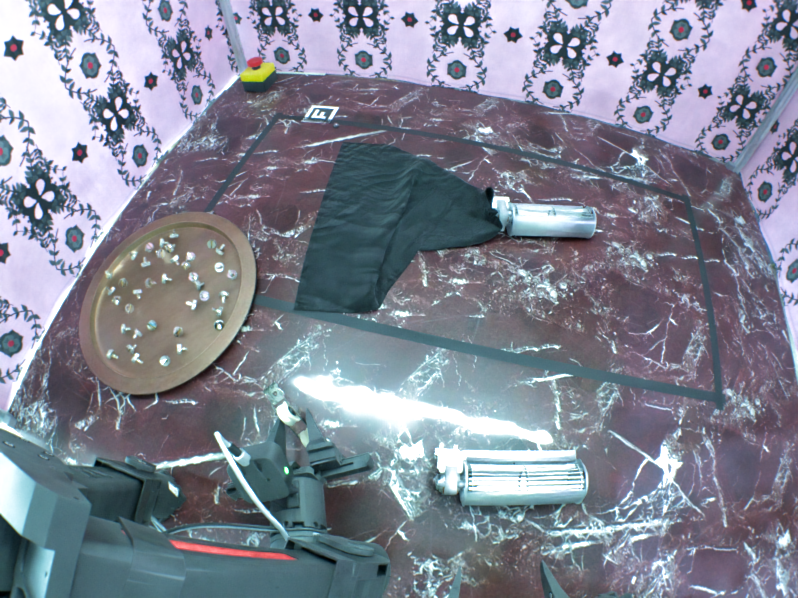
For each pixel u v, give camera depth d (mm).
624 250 631
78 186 578
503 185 706
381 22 776
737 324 552
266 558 195
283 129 806
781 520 376
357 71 905
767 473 418
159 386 497
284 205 685
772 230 629
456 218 661
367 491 448
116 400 499
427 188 698
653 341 542
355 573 231
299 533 313
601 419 486
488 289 592
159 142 760
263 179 723
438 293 589
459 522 427
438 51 804
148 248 625
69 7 413
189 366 513
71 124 514
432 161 721
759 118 640
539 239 641
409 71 875
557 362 530
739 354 523
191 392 510
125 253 627
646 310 570
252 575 170
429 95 865
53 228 542
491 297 585
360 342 550
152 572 124
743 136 698
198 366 514
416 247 622
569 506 430
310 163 742
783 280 581
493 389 513
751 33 501
